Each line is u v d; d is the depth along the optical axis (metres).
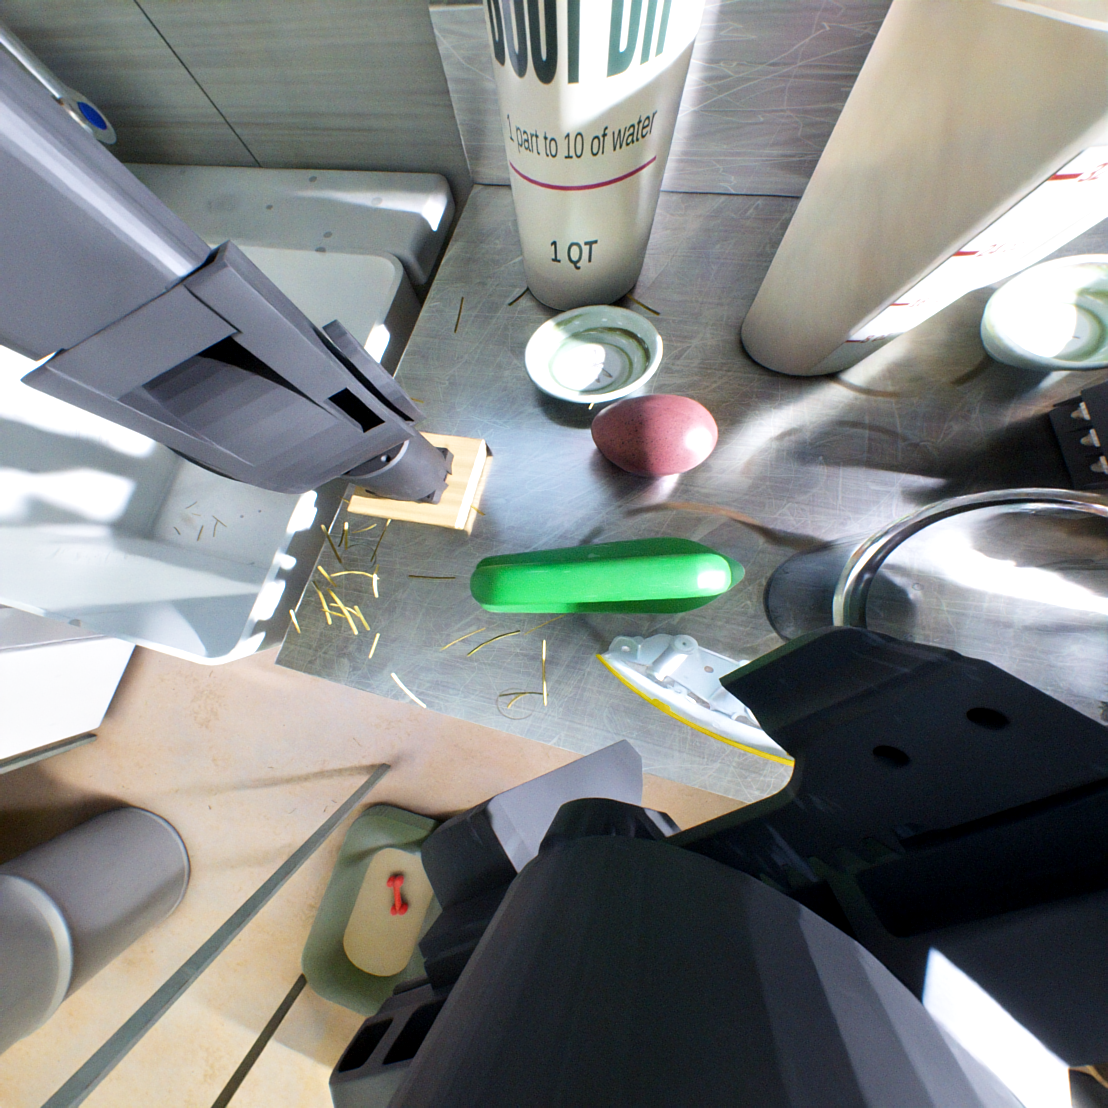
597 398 0.195
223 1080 1.064
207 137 0.271
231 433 0.089
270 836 1.132
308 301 0.322
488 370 0.232
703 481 0.205
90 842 1.060
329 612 0.224
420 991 0.061
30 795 1.269
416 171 0.264
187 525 0.616
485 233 0.244
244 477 0.100
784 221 0.217
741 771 0.185
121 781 1.226
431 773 1.087
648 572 0.122
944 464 0.189
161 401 0.082
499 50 0.121
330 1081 0.053
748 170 0.209
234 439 0.090
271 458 0.098
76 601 0.285
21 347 0.062
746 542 0.198
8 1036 0.790
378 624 0.221
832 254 0.137
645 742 0.193
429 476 0.186
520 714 0.203
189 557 0.542
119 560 0.440
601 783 0.098
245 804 1.156
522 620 0.210
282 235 0.268
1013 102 0.086
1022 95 0.085
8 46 0.205
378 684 0.217
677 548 0.168
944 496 0.187
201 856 1.156
